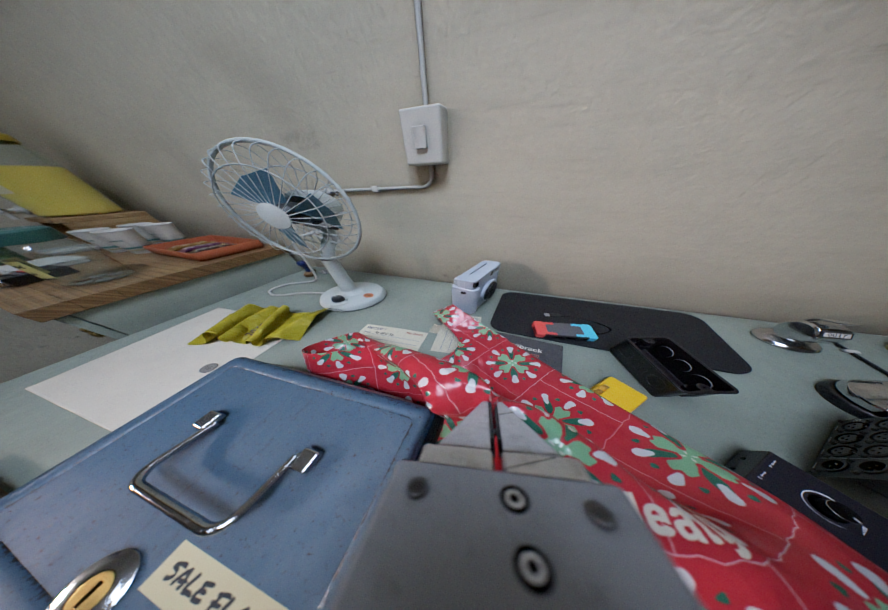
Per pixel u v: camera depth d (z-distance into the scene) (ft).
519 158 0.951
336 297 1.397
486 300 1.502
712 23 0.571
